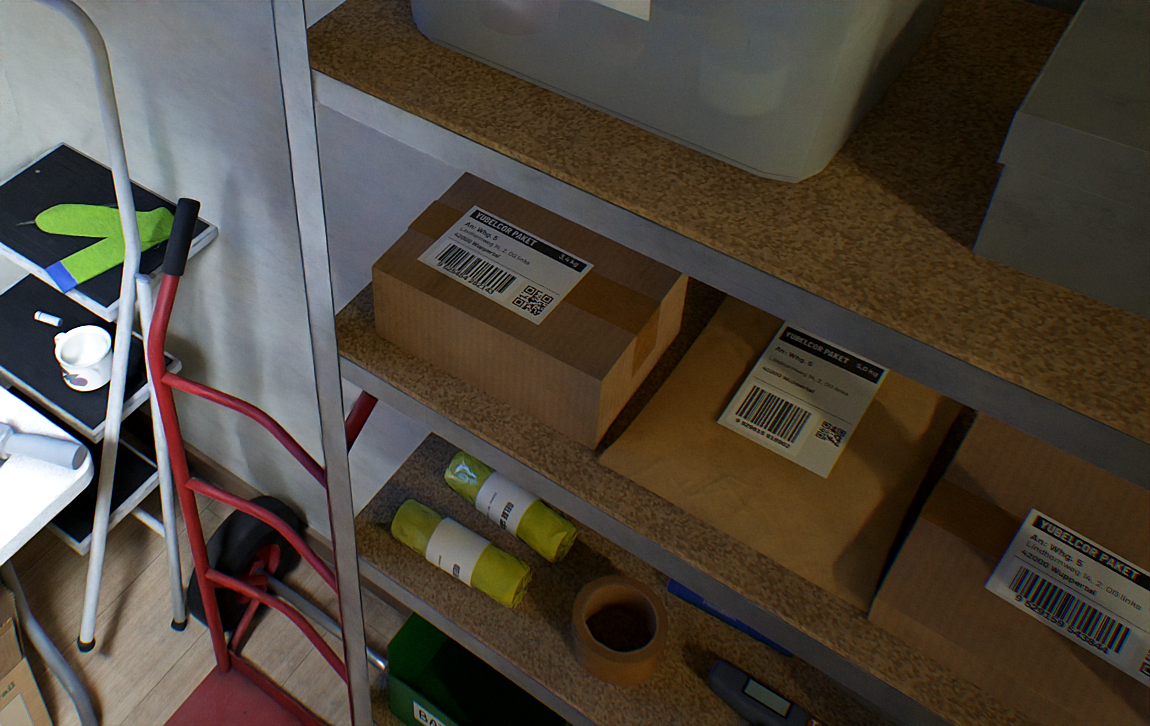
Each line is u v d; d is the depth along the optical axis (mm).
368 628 2513
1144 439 745
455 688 1793
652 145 942
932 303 817
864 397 1179
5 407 2019
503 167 959
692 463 1139
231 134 1986
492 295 1184
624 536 1132
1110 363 779
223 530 2391
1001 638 996
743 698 1340
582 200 924
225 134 1997
